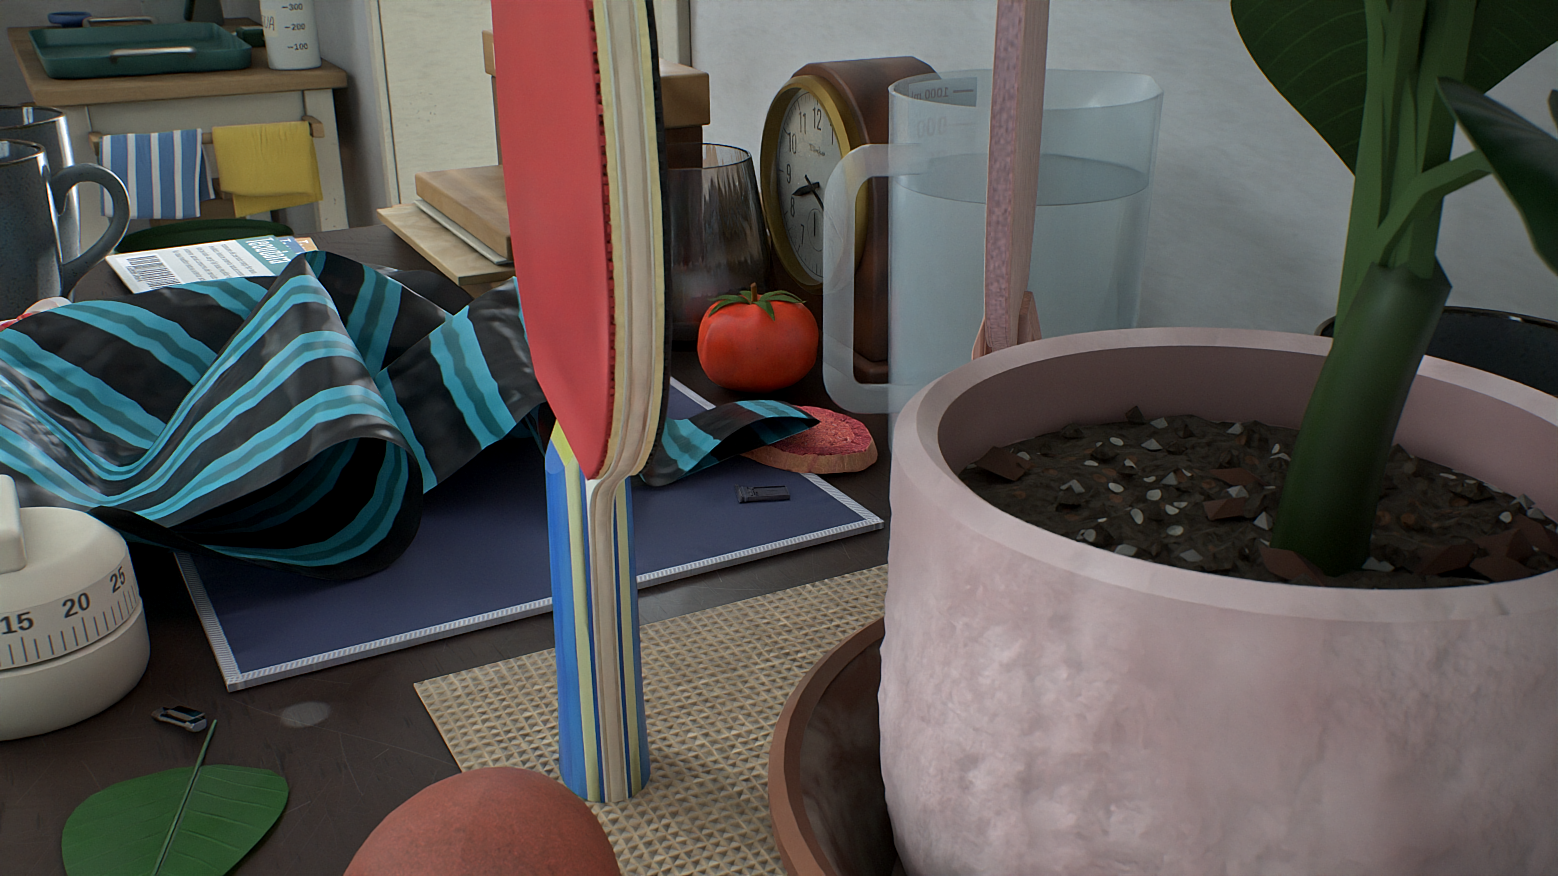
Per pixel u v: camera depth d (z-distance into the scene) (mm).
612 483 350
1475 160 236
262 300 583
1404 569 288
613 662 384
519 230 401
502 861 287
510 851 290
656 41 276
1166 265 702
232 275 867
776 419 620
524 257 397
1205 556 291
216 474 512
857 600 501
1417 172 248
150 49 2026
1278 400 358
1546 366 438
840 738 356
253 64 2184
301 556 523
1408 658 233
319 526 543
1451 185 242
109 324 636
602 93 274
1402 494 318
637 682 393
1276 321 647
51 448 562
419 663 467
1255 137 639
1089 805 259
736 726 430
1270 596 235
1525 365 443
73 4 2955
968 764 277
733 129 1087
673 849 378
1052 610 252
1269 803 245
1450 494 321
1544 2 310
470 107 2052
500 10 383
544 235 356
